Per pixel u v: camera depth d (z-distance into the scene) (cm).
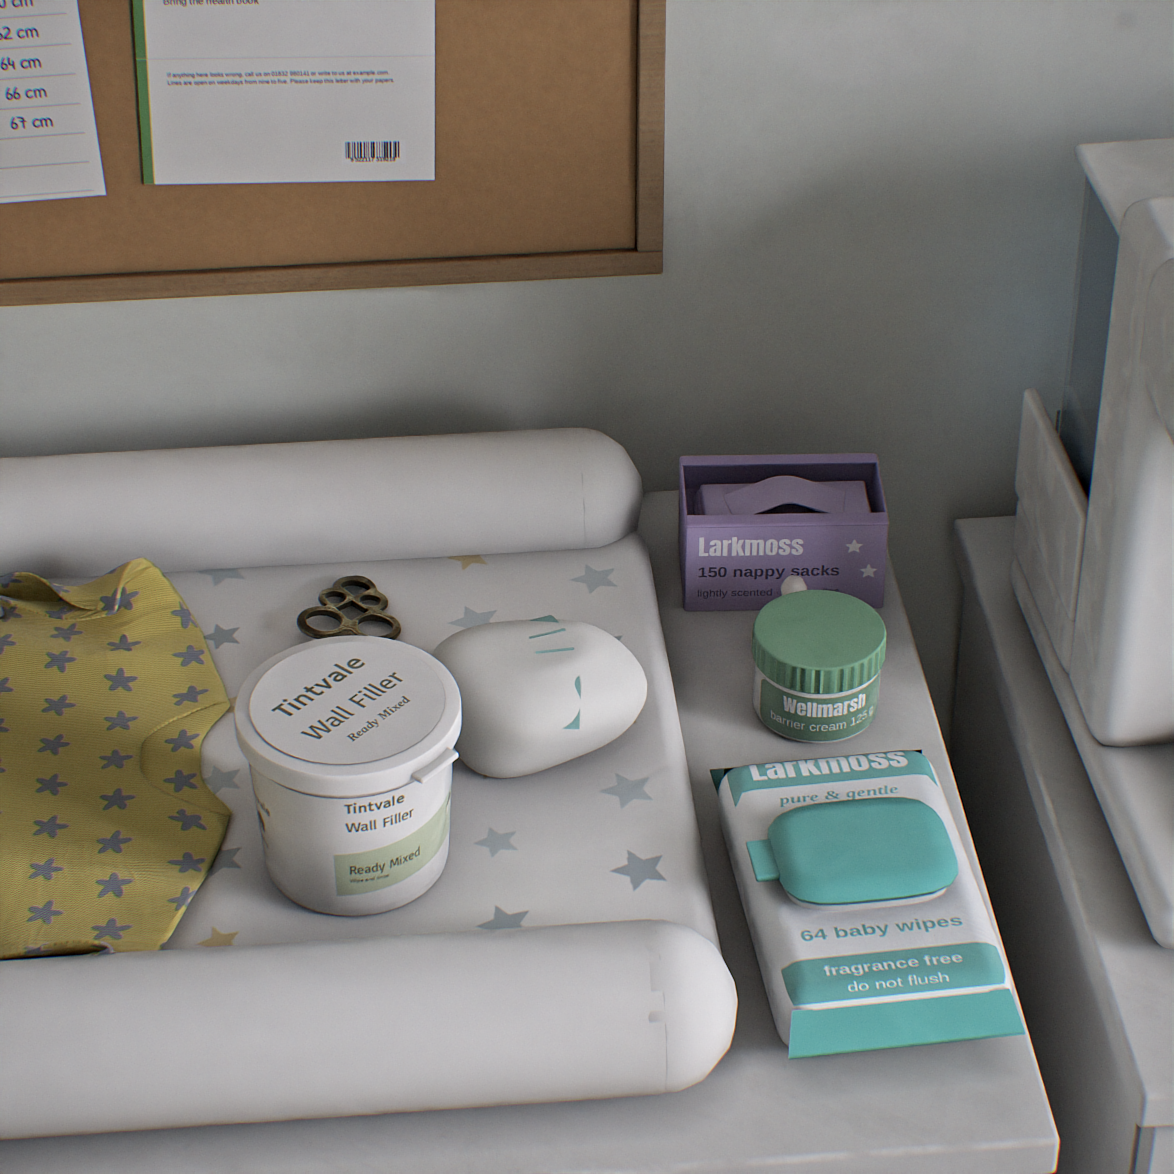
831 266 162.7
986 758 170.3
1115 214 142.9
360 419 165.7
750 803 140.6
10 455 165.1
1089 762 150.2
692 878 137.7
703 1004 126.7
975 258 163.2
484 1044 125.6
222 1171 127.3
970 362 167.2
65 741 144.9
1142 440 138.7
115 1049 124.6
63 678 148.4
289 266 158.1
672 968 126.8
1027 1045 133.1
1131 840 144.6
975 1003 131.2
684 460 160.3
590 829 140.3
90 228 155.8
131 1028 124.7
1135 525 141.5
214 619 153.4
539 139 155.1
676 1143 128.5
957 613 177.5
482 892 136.8
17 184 153.8
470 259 158.6
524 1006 125.8
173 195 155.1
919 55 155.7
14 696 147.6
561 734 140.4
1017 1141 128.6
